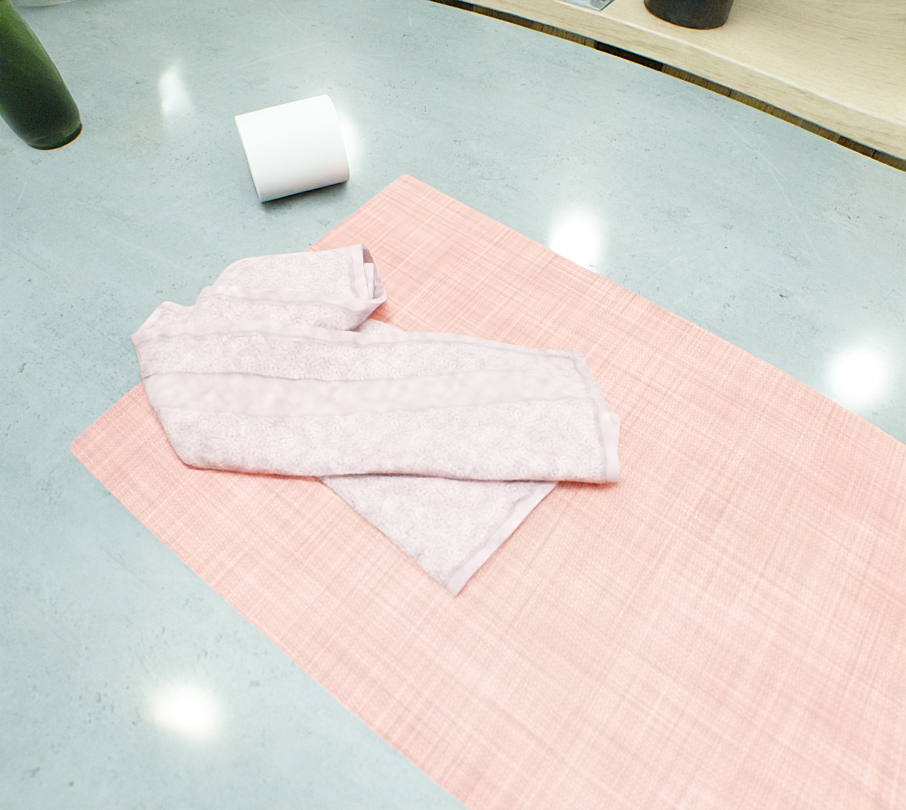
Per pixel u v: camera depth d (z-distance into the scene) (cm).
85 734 30.2
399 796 29.6
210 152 56.2
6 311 45.6
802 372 44.4
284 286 42.2
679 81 65.6
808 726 31.4
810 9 74.6
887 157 66.9
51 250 49.2
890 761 30.5
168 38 69.2
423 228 51.1
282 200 52.6
